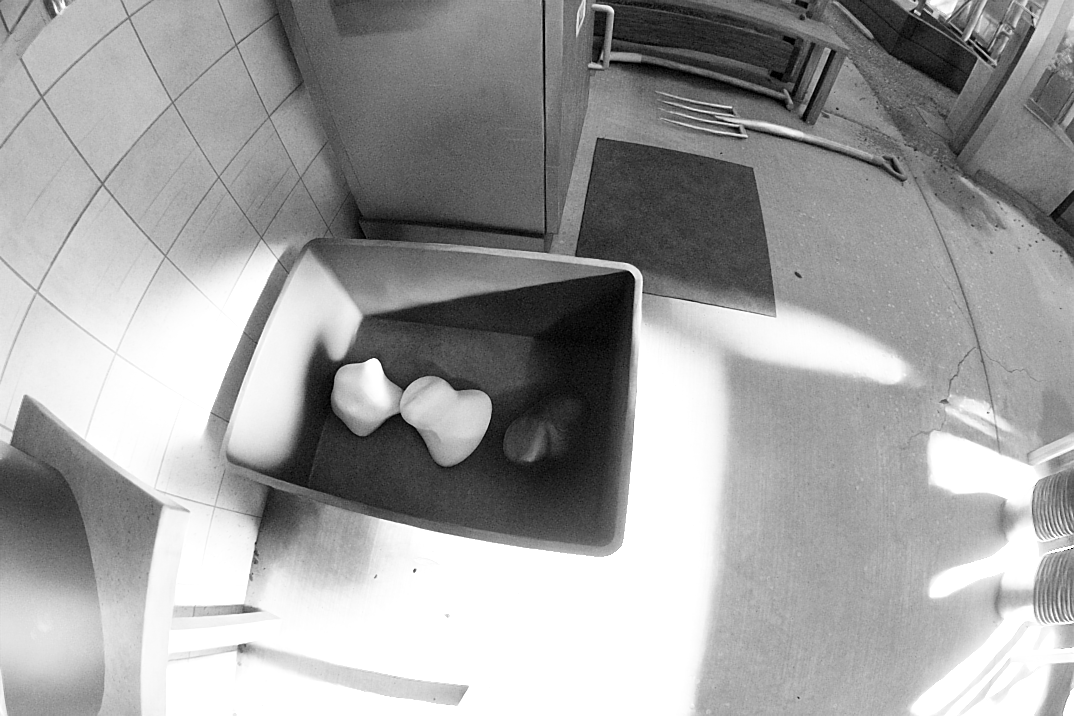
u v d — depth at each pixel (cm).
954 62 168.3
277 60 50.9
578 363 84.0
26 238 18.6
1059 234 124.4
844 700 52.5
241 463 52.2
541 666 59.8
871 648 56.9
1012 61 78.4
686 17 129.9
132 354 37.9
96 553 11.4
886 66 178.6
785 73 139.4
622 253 96.3
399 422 78.2
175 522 13.6
